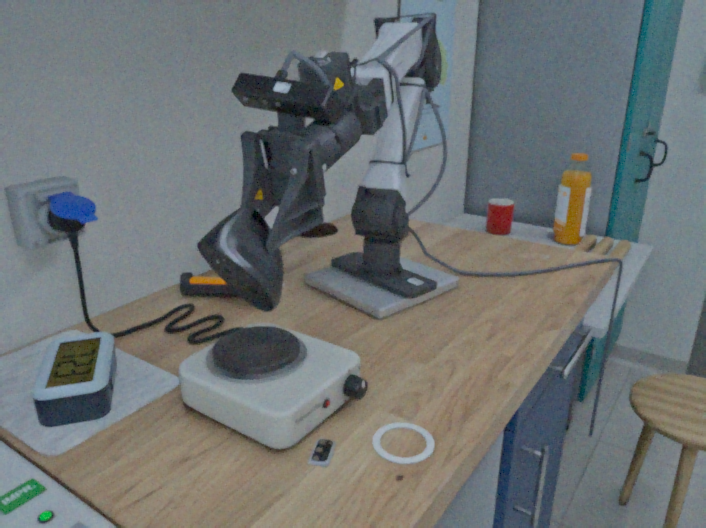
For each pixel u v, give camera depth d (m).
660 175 2.174
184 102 0.942
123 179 0.879
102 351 0.683
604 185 1.703
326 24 1.193
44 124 0.764
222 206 1.059
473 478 0.984
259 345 0.663
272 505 0.522
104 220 0.867
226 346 0.659
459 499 1.017
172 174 0.952
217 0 0.953
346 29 1.251
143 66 0.867
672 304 2.288
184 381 0.634
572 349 1.160
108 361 0.669
